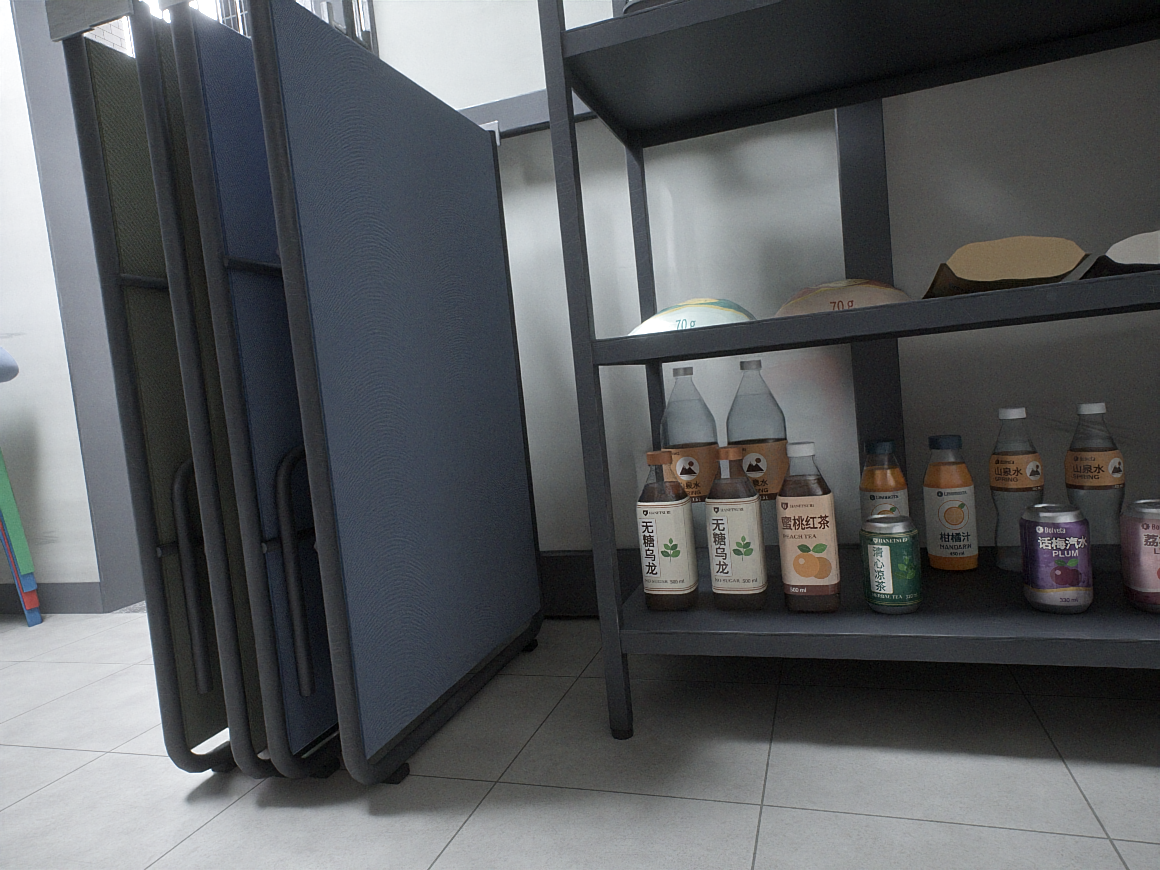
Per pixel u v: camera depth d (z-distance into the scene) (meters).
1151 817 0.695
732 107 1.174
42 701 1.290
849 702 0.976
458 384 1.106
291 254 0.780
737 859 0.687
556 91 0.881
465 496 1.102
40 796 0.951
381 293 0.932
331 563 0.802
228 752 0.962
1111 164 1.122
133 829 0.848
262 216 0.886
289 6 0.808
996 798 0.743
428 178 1.067
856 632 0.838
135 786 0.948
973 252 0.838
